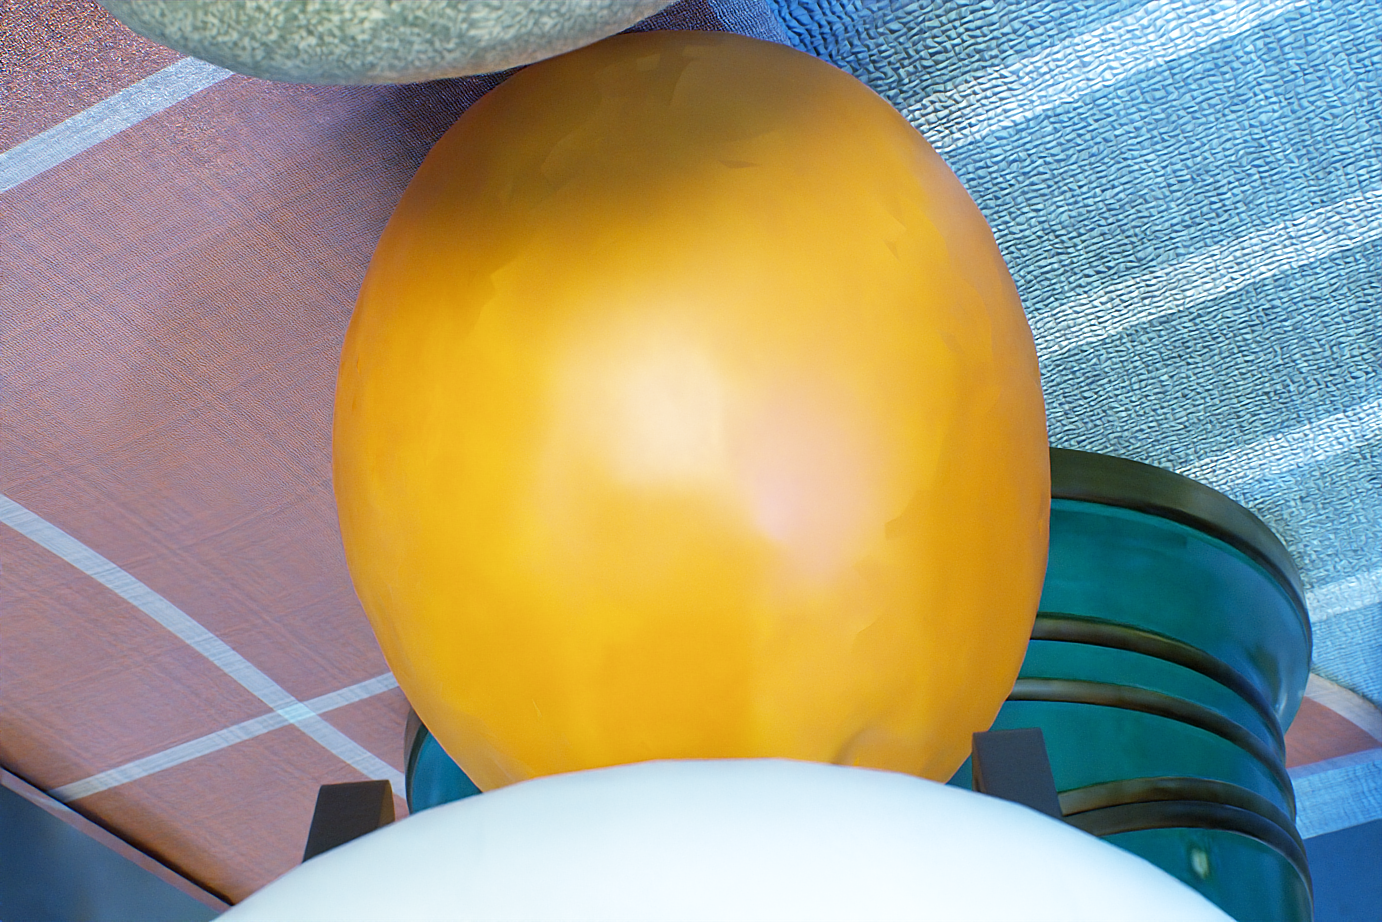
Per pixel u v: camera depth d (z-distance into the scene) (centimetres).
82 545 25.2
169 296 22.1
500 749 18.4
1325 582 29.0
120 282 21.9
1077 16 20.5
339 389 19.2
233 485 24.4
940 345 17.9
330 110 20.3
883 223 17.9
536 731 18.0
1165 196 22.6
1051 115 21.5
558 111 18.0
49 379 22.8
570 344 17.3
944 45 20.6
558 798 11.1
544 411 17.3
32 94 19.9
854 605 17.6
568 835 10.8
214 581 25.9
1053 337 24.3
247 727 28.9
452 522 17.6
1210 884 25.1
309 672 27.9
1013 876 10.6
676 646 17.4
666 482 17.2
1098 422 25.6
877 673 17.8
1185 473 26.6
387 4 11.7
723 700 17.5
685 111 17.9
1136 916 10.7
